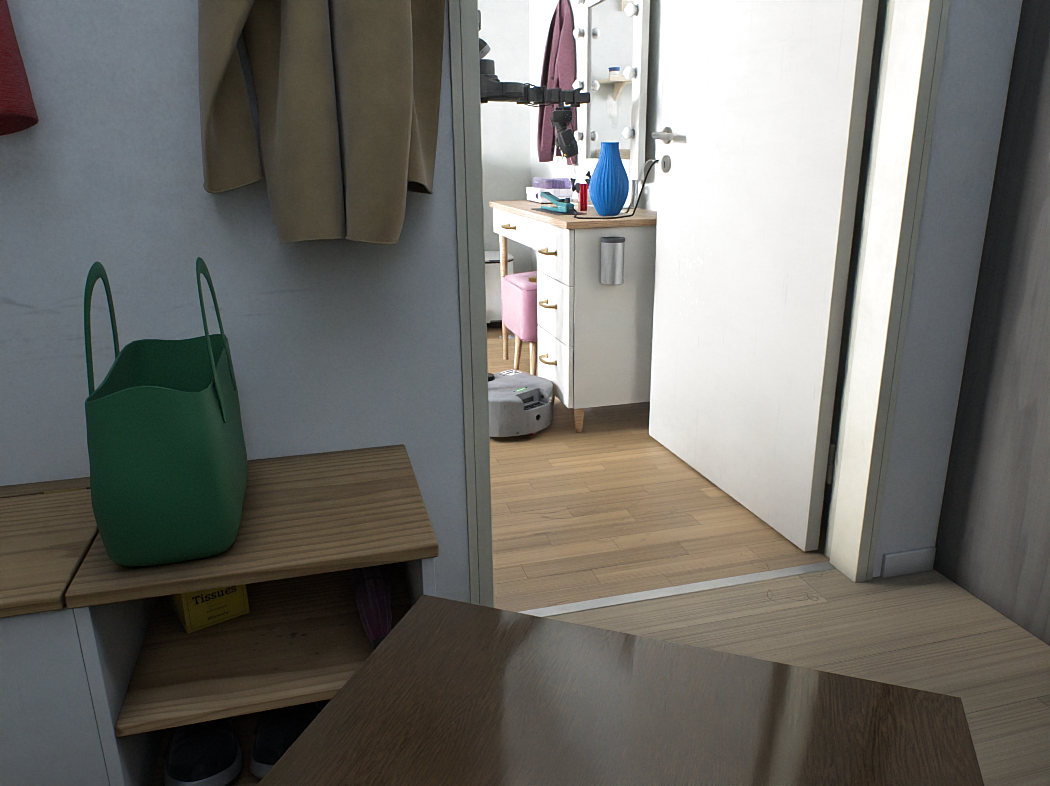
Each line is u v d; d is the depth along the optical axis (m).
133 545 0.980
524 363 3.708
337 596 1.329
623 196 2.690
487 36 4.300
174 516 0.980
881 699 0.778
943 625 1.647
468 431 1.451
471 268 1.365
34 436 1.265
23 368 1.233
